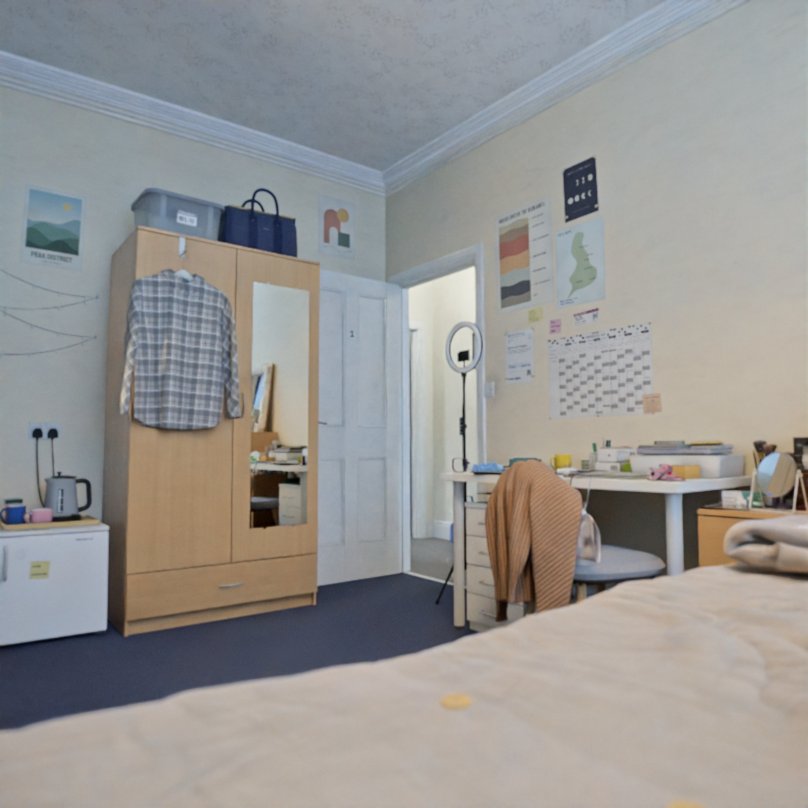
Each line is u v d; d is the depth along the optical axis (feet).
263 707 1.783
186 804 1.268
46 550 8.568
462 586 9.481
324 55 9.969
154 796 1.300
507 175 11.596
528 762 1.483
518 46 9.739
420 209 13.702
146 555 9.145
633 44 9.371
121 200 11.052
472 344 18.312
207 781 1.367
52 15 8.847
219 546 9.846
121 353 9.807
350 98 11.244
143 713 1.699
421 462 19.240
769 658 2.173
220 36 9.450
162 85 10.736
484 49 9.822
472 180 12.374
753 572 3.899
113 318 10.425
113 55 9.849
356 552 12.965
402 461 14.057
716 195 8.363
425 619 9.958
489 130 11.972
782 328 7.616
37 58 9.853
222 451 9.985
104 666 7.684
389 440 13.689
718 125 8.367
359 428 13.220
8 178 9.942
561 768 1.453
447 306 19.382
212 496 9.832
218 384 9.749
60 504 9.273
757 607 2.893
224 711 1.737
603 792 1.342
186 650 8.363
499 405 11.499
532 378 10.879
